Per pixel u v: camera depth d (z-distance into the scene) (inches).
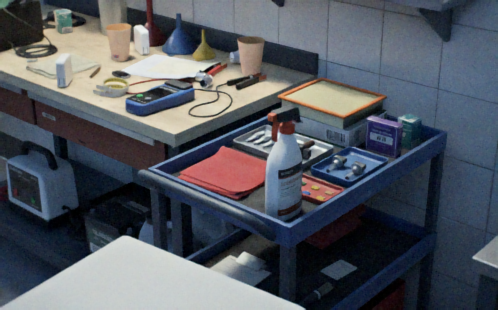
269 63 107.98
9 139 161.83
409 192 100.07
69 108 98.92
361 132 88.97
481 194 93.33
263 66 106.84
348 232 96.42
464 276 98.47
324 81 96.53
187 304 59.48
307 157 84.95
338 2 98.35
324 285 85.04
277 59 106.73
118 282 62.15
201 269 63.77
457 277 99.21
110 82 101.32
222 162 84.10
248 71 103.09
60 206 121.74
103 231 110.01
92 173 139.72
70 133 102.64
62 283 62.05
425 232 93.92
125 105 91.95
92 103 94.69
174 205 93.28
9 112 111.11
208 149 86.49
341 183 79.93
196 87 99.52
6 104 110.99
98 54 111.90
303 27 103.16
